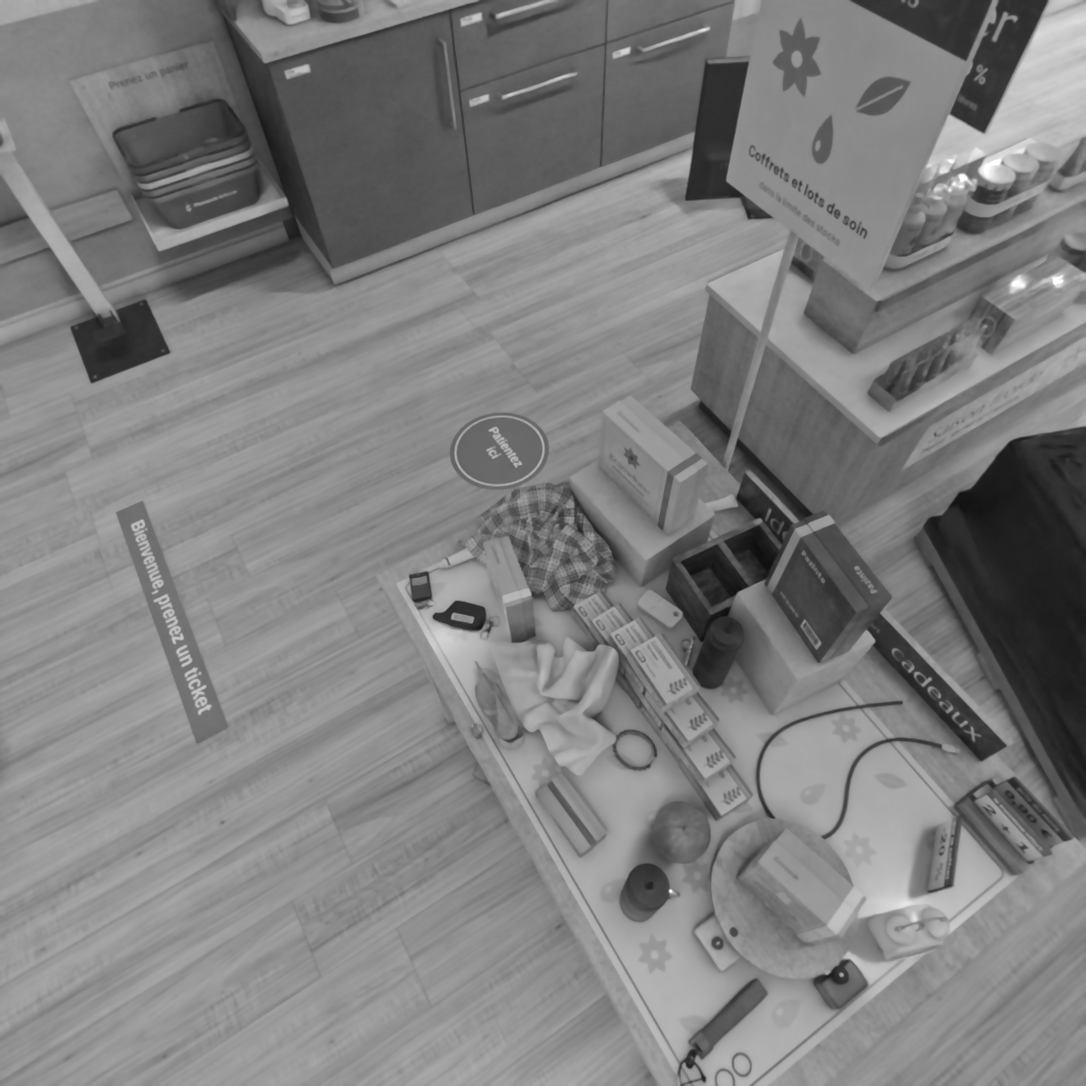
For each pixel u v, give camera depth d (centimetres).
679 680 107.7
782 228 311.8
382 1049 160.6
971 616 206.0
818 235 99.3
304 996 166.1
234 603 220.5
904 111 80.7
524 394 263.7
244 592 222.4
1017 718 194.1
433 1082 157.3
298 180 261.9
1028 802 104.4
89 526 236.6
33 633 216.4
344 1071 158.6
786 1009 97.8
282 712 202.0
